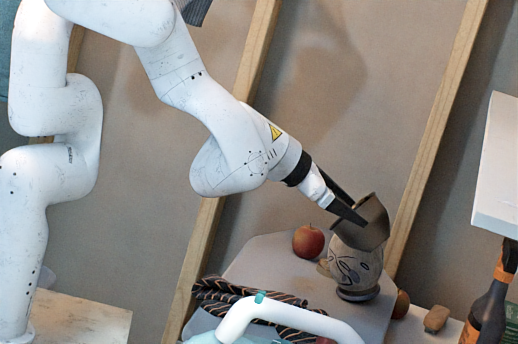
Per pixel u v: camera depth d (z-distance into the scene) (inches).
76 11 67.67
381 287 88.90
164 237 108.21
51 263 111.23
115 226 108.99
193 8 83.55
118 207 108.50
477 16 94.41
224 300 77.41
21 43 70.63
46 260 111.27
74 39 103.32
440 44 99.01
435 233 102.75
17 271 73.38
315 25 100.88
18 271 73.41
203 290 78.70
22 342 75.07
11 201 71.82
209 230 103.40
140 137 106.52
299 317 67.37
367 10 99.66
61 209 109.76
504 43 97.89
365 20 99.89
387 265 100.65
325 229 97.60
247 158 70.25
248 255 87.51
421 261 103.58
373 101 101.30
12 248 72.82
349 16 100.10
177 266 108.58
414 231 103.11
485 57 98.47
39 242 73.49
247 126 70.63
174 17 68.82
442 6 98.28
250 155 70.38
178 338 106.36
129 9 67.53
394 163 102.13
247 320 68.15
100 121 74.98
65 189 73.47
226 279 82.20
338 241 82.93
